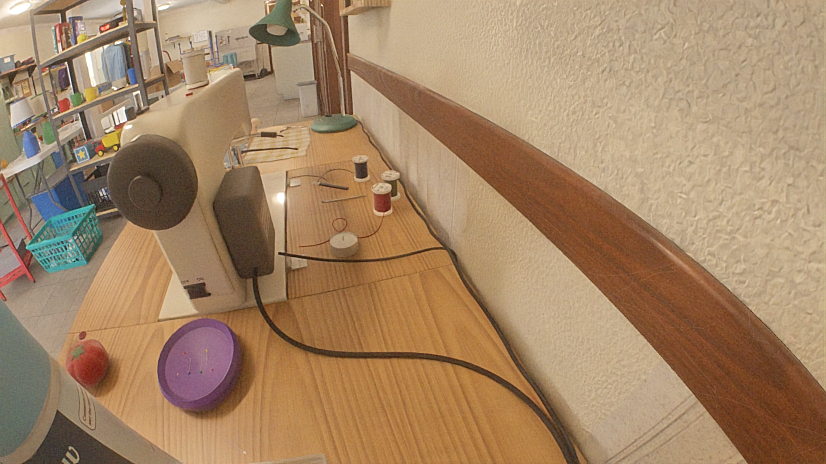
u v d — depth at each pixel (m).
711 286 0.117
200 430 0.222
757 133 0.089
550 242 0.259
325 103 2.960
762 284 0.095
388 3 0.527
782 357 0.076
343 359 0.306
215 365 0.270
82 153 1.556
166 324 0.320
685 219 0.137
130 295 0.351
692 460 0.125
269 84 6.348
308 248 0.453
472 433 0.243
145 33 5.886
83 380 0.207
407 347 0.321
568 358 0.254
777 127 0.079
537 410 0.252
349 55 1.007
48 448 0.052
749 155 0.096
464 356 0.311
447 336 0.332
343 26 1.010
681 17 0.107
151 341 0.295
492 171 0.306
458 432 0.244
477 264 0.406
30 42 1.986
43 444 0.050
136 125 0.221
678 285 0.136
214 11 6.491
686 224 0.137
